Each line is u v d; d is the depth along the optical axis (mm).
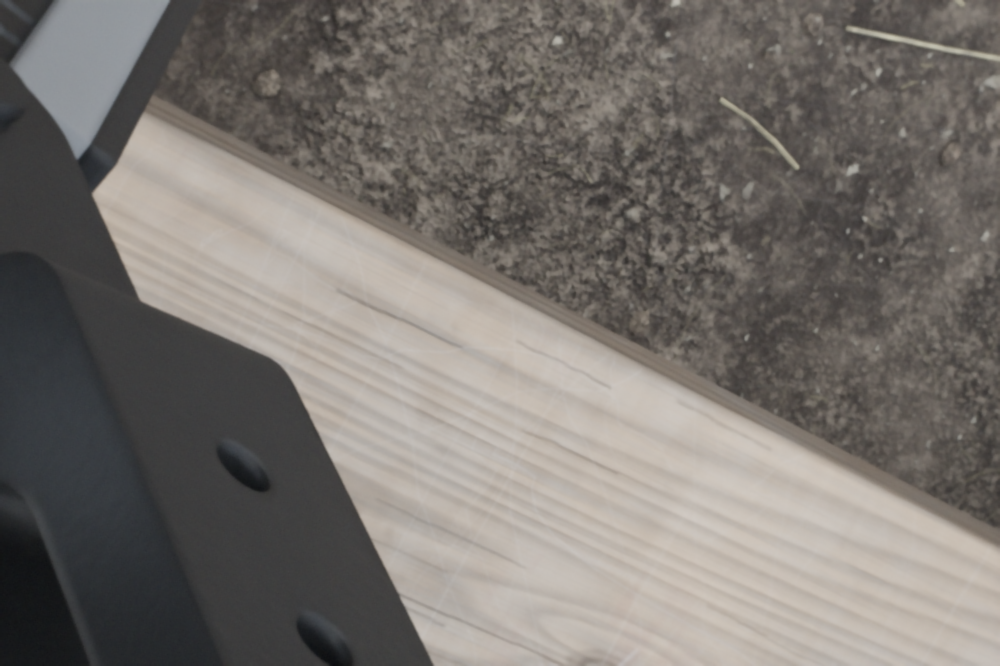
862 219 1539
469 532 616
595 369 612
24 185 118
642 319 1514
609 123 1472
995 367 1601
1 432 100
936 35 1515
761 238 1524
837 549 648
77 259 116
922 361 1583
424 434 604
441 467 608
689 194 1501
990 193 1560
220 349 106
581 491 621
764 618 648
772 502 638
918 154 1536
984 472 1623
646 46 1463
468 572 619
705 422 625
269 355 586
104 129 132
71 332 99
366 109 1426
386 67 1422
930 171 1542
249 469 100
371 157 1435
